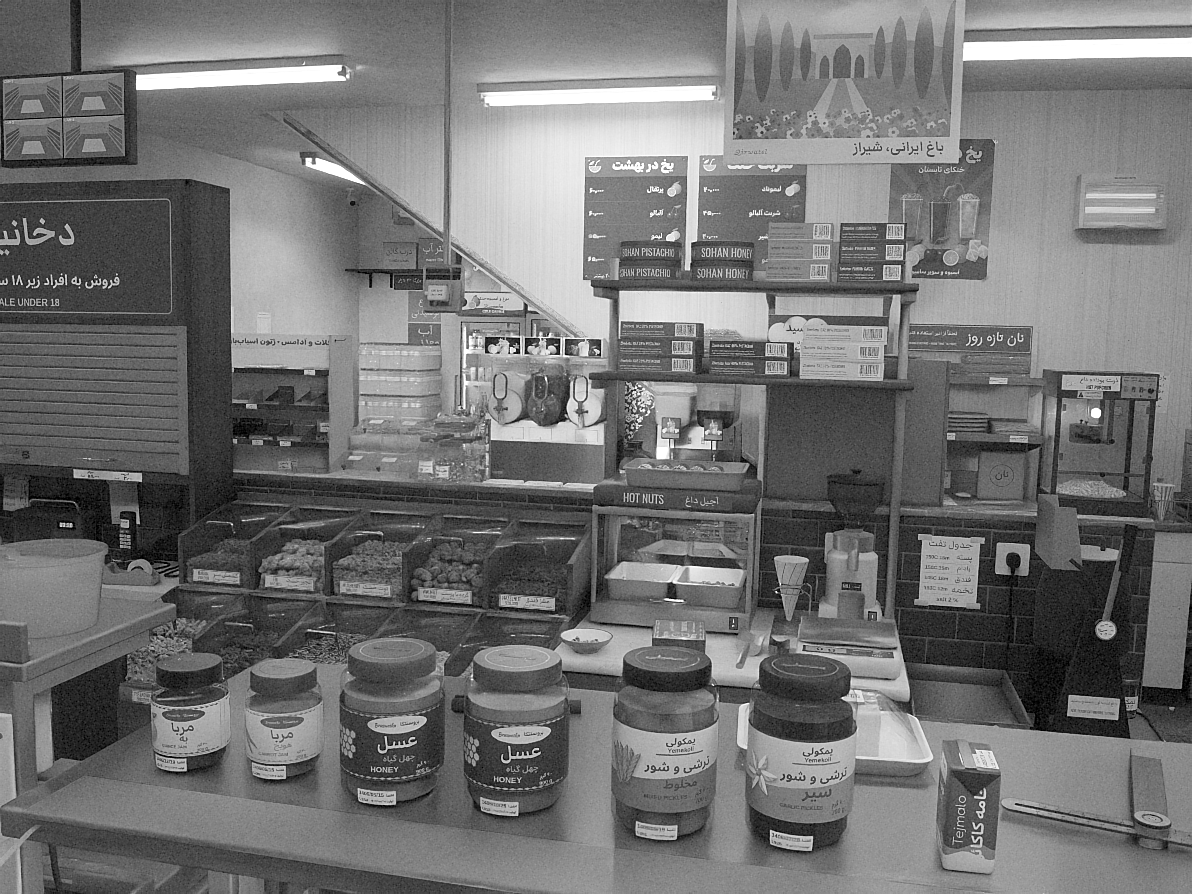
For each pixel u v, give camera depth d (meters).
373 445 5.447
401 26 4.323
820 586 2.917
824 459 2.978
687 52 4.641
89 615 1.092
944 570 2.836
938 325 5.319
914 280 5.374
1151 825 0.830
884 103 2.777
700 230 5.583
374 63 4.938
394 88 5.449
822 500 2.990
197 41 4.585
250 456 5.742
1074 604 2.423
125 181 3.033
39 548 3.344
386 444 5.523
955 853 0.792
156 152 6.888
